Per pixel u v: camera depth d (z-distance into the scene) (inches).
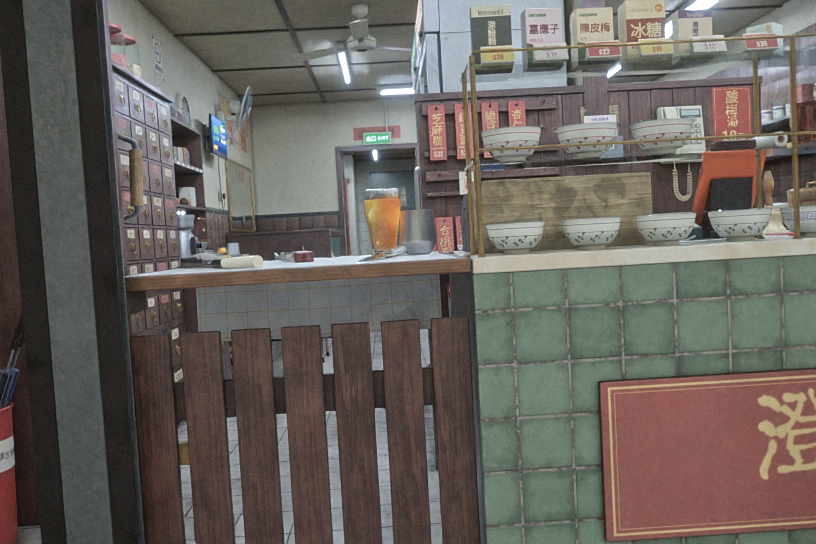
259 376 53.86
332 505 104.13
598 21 54.95
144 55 195.18
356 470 54.42
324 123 347.20
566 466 53.88
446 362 54.19
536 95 114.53
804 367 53.99
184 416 54.49
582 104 114.75
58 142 49.25
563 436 53.76
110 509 50.68
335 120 347.27
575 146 52.73
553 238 60.10
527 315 53.22
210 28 220.55
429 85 117.41
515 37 117.32
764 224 54.68
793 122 53.05
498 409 53.52
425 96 113.78
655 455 53.54
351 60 269.71
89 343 50.00
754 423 53.62
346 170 424.79
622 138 113.51
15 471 102.26
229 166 292.23
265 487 54.30
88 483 50.50
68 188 49.43
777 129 236.56
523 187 59.82
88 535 50.68
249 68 273.05
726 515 53.92
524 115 113.65
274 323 72.61
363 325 53.88
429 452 126.92
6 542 94.56
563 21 117.40
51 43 48.91
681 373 53.76
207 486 54.17
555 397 53.59
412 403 54.28
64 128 49.22
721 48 53.11
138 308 54.88
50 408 50.16
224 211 280.74
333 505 104.11
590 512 54.11
